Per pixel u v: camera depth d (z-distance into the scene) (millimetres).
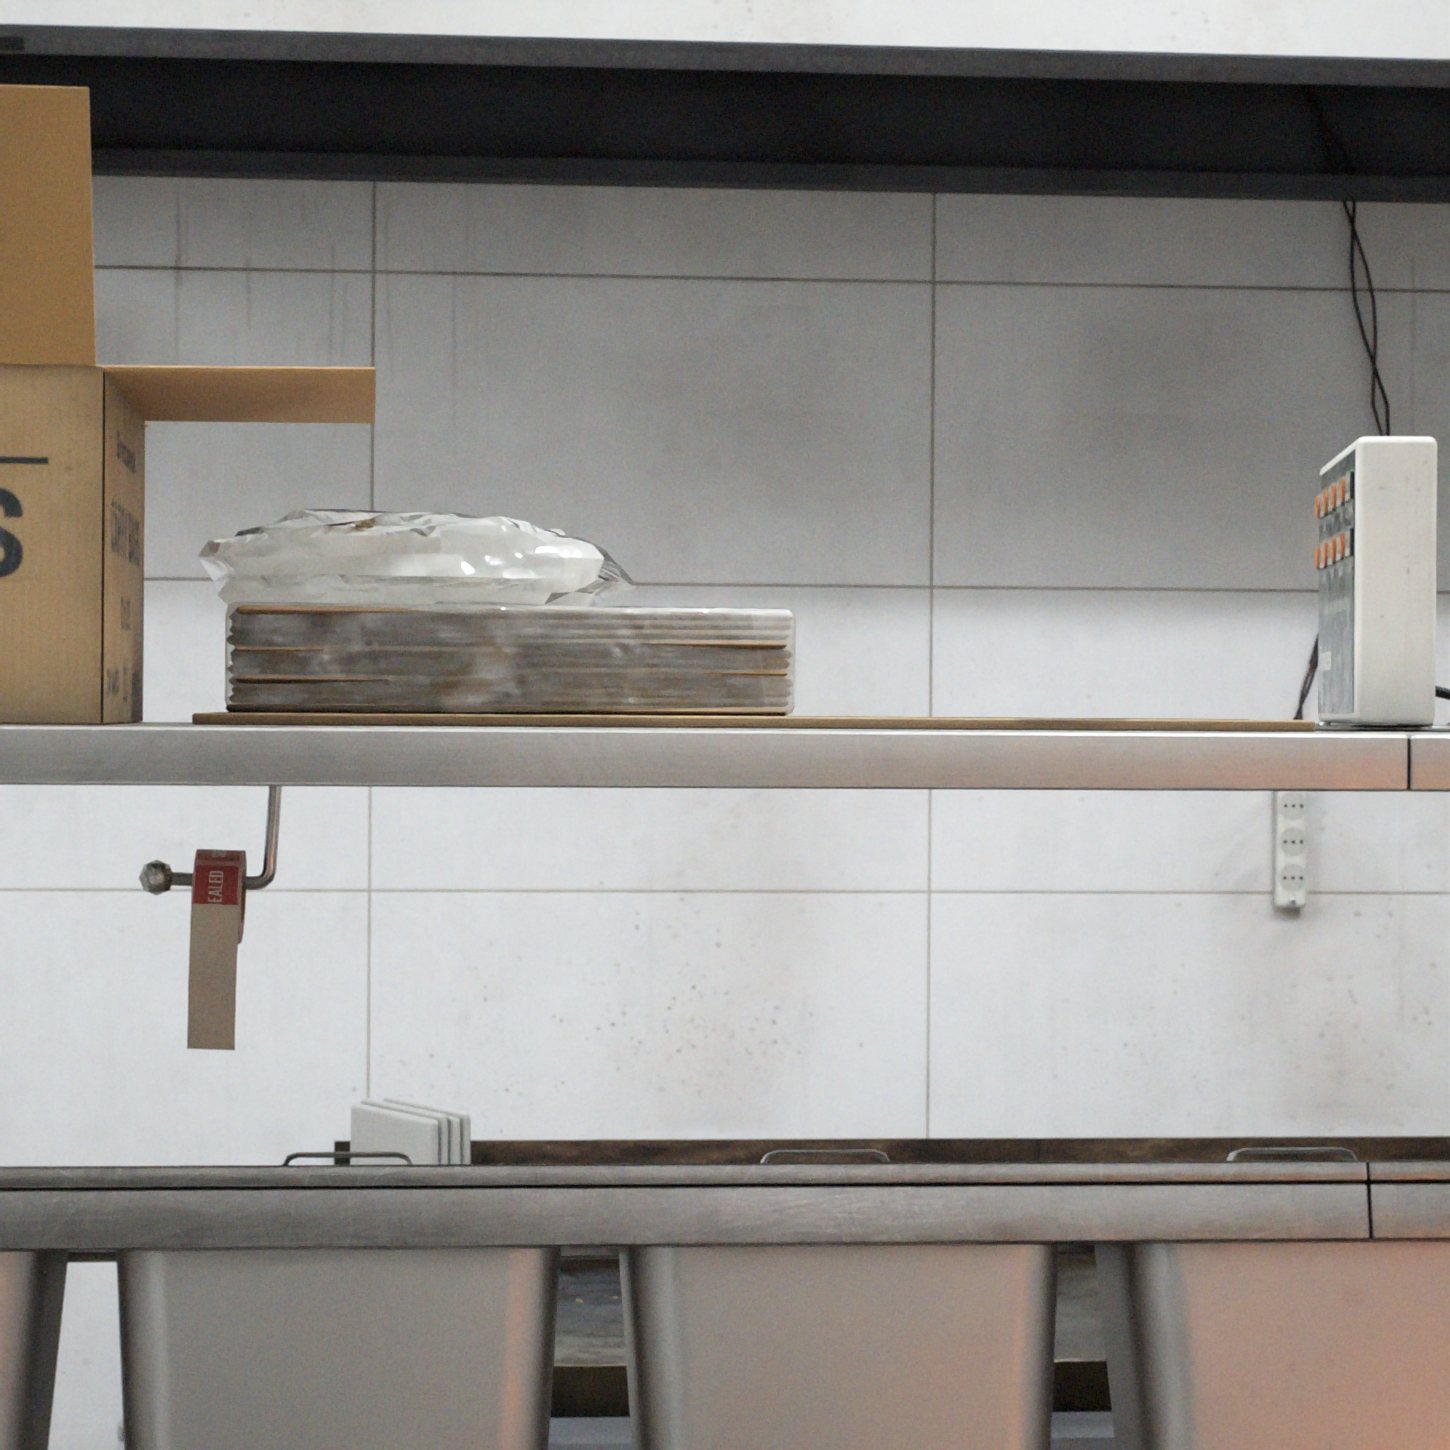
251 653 1627
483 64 3500
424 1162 2993
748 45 2801
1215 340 3619
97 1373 3520
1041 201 3603
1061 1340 3047
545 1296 1621
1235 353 3621
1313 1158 3616
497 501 3553
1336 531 1727
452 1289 1607
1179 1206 1607
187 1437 1585
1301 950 3630
